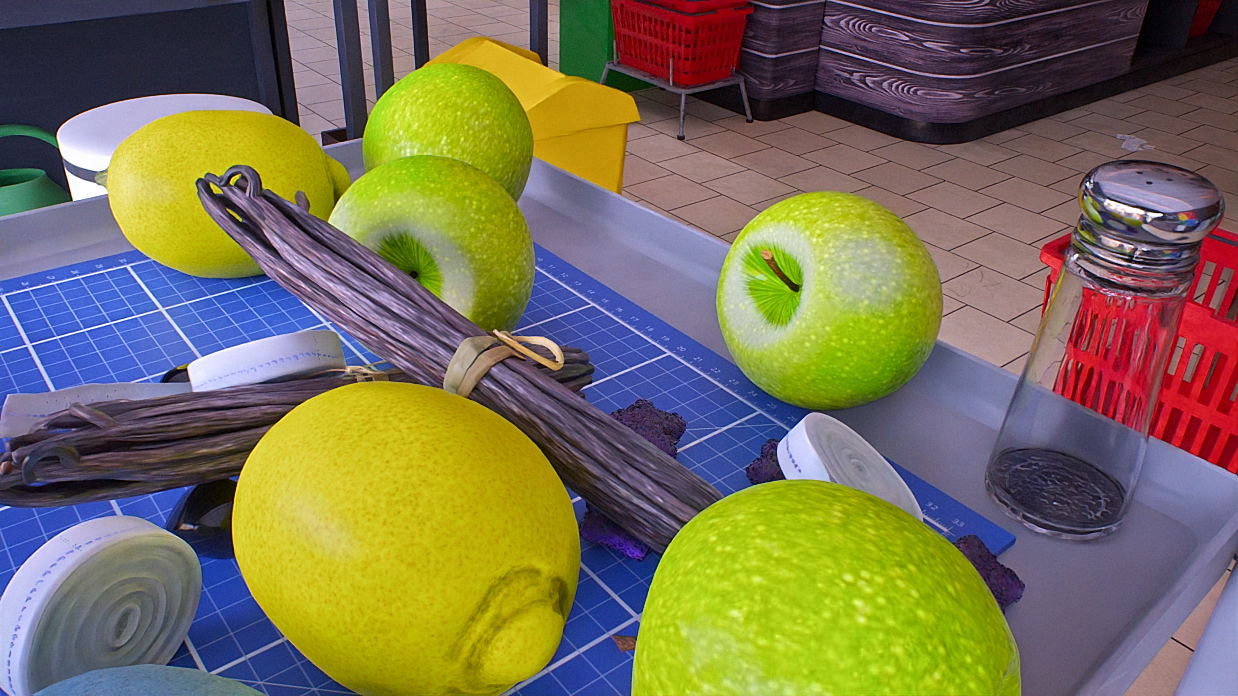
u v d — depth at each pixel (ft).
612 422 0.895
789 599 0.584
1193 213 0.838
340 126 10.862
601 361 1.262
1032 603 0.928
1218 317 4.721
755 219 1.149
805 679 0.564
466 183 1.119
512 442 0.752
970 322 7.413
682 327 1.364
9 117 6.682
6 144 6.737
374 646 0.666
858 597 0.580
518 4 16.605
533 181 1.763
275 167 1.311
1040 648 0.880
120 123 4.759
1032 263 8.353
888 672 0.560
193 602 0.824
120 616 0.760
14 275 1.434
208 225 1.285
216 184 0.937
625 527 0.880
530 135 1.524
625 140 5.976
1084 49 11.957
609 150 5.922
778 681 0.568
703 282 1.483
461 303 1.113
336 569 0.667
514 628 0.671
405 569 0.658
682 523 0.849
